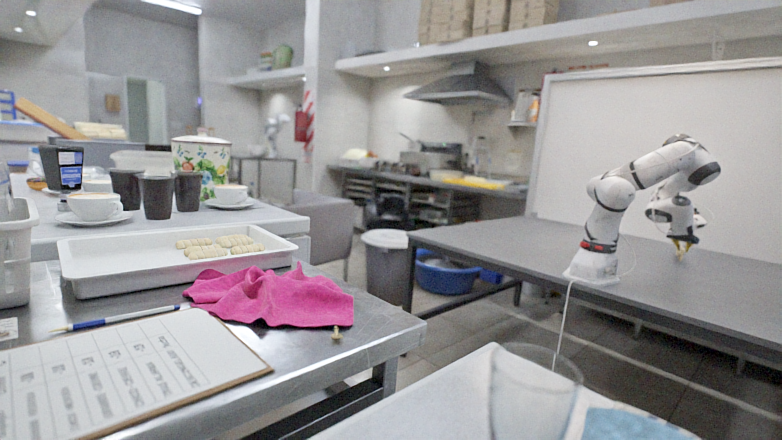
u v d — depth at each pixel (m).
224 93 7.036
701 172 1.405
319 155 4.843
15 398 0.380
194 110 7.849
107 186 1.192
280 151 7.059
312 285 0.641
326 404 0.554
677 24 2.374
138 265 0.768
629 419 0.372
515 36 3.050
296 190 3.264
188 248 0.838
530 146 3.647
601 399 0.506
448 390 0.501
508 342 2.437
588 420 0.399
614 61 3.090
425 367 2.093
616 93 2.438
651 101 2.308
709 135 2.127
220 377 0.436
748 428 1.793
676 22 2.342
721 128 2.088
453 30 3.421
